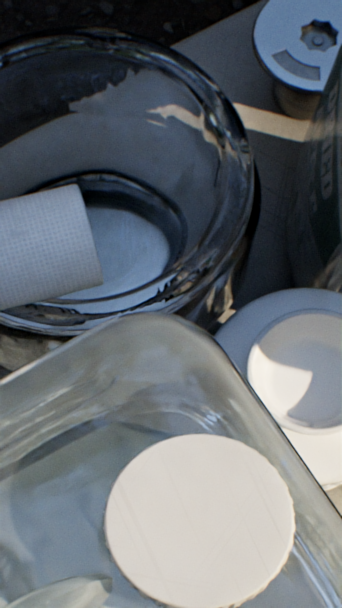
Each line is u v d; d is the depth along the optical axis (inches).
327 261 23.80
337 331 23.73
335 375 24.00
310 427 23.06
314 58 26.40
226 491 16.21
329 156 23.25
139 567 16.02
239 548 16.05
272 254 28.20
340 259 23.12
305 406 23.87
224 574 15.99
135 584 15.98
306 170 24.98
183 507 16.17
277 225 28.34
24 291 20.43
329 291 24.47
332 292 24.46
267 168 28.63
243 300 27.98
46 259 20.12
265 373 23.92
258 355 23.44
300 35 26.51
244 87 29.06
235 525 16.12
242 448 16.32
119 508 16.18
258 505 16.17
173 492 16.21
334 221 22.84
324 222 23.42
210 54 29.24
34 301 20.86
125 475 16.26
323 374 24.00
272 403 23.77
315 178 23.86
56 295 20.83
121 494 16.21
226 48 29.27
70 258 20.18
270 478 16.24
